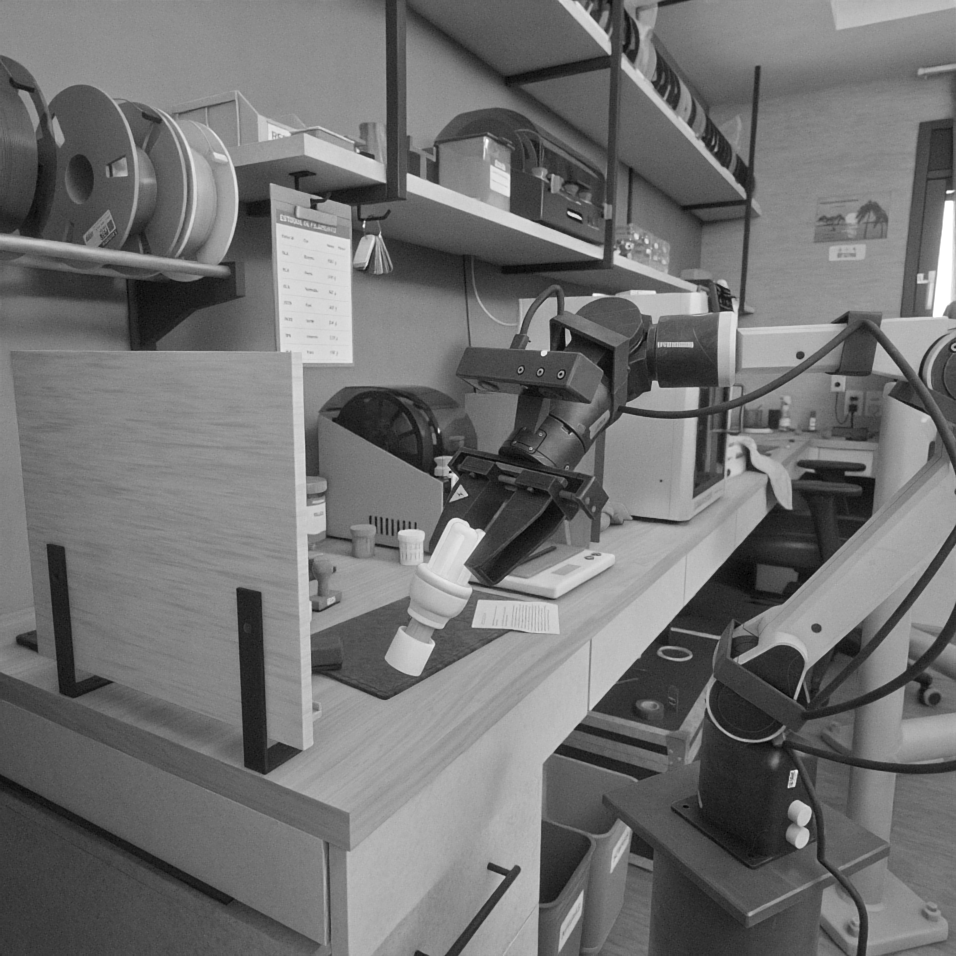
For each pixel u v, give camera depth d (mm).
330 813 538
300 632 538
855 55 3082
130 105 861
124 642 650
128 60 1008
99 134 802
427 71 1609
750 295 3744
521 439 547
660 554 1246
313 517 1252
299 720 551
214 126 1022
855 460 3107
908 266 3377
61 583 681
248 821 586
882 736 1395
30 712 737
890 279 3429
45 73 915
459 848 695
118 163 813
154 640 628
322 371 1403
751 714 559
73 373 634
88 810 706
